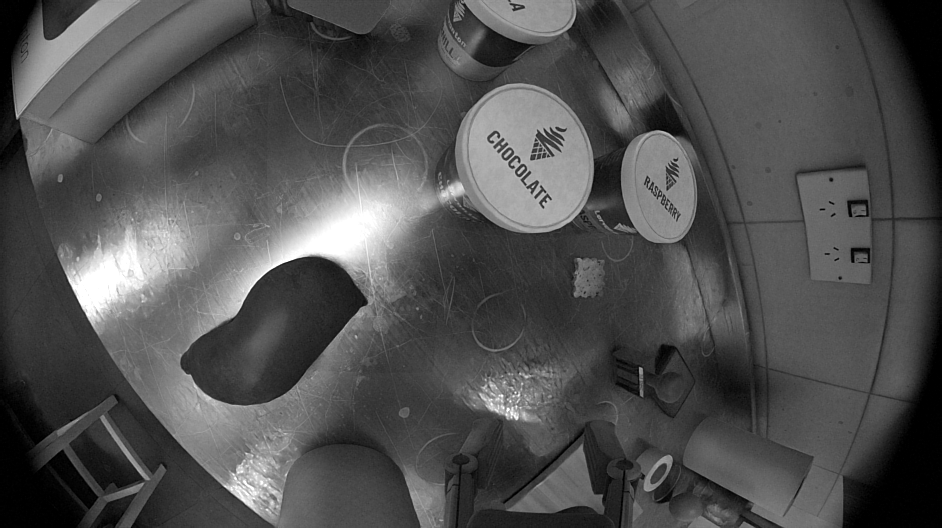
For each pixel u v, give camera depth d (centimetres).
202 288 22.1
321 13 21.9
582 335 34.6
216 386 16.8
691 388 41.6
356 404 26.5
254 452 23.1
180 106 20.9
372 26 23.4
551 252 33.0
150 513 74.8
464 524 6.7
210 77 21.7
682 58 28.6
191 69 20.9
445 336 29.3
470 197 19.6
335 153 25.9
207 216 22.3
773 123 23.5
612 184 25.8
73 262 16.9
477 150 18.7
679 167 25.3
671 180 24.8
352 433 26.3
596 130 35.1
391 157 27.5
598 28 32.1
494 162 19.1
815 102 18.1
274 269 19.4
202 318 22.1
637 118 36.2
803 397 32.9
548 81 32.9
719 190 34.4
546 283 32.8
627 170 23.5
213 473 21.4
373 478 22.3
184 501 83.0
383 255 27.4
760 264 33.6
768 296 34.3
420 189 28.4
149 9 12.4
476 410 30.4
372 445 26.9
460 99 29.5
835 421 26.9
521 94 19.7
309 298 18.8
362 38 26.3
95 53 11.2
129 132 19.1
